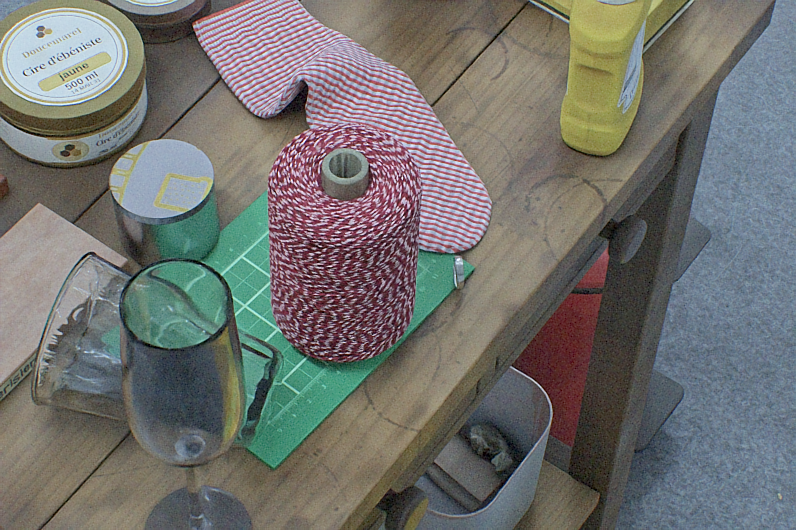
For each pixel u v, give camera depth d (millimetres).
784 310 2177
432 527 1680
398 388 1178
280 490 1136
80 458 1145
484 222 1246
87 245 1214
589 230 1257
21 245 1212
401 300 1145
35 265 1204
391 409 1169
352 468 1146
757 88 2360
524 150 1284
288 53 1321
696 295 2185
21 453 1146
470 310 1211
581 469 1815
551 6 1351
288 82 1268
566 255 1240
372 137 1112
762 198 2265
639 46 1240
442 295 1214
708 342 2150
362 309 1128
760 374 2128
